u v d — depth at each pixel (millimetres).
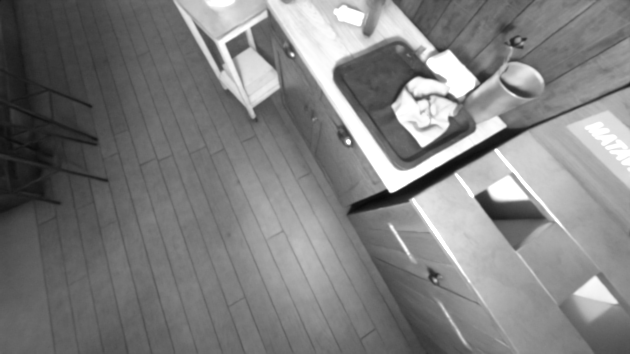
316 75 708
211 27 922
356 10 803
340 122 763
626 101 423
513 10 527
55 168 1196
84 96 1691
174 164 1526
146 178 1490
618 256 495
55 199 1431
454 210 521
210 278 1300
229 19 939
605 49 438
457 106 592
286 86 1261
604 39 426
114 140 1576
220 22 932
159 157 1540
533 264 486
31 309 1230
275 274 1314
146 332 1208
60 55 1814
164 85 1739
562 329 446
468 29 636
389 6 814
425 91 636
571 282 475
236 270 1317
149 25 1942
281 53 1012
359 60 673
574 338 442
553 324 449
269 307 1258
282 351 1192
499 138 700
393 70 687
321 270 1327
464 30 647
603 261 491
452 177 548
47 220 1387
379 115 632
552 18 475
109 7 2004
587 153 508
